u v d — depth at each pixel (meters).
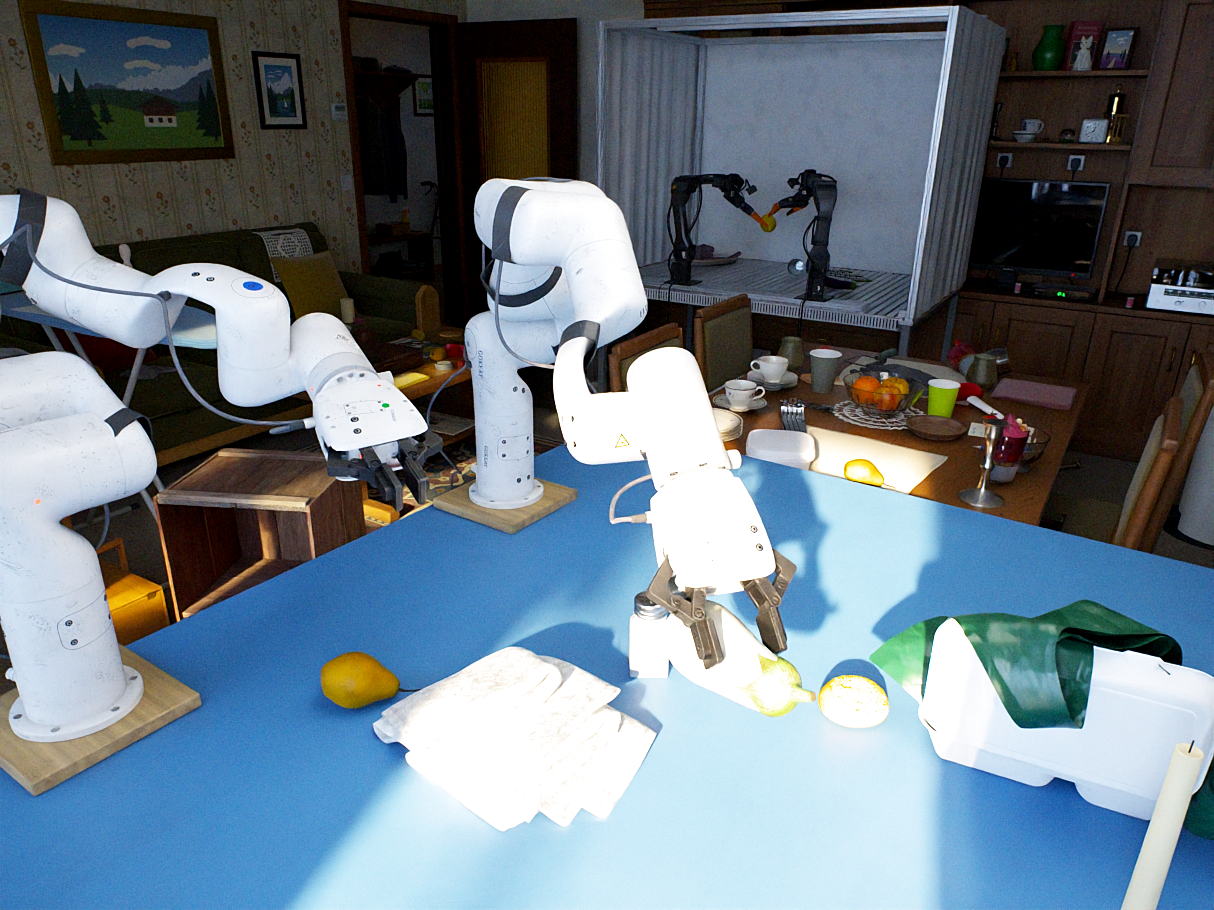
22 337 3.659
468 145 5.870
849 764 0.903
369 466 0.850
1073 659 0.761
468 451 4.124
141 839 0.797
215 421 3.844
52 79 3.754
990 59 3.519
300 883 0.755
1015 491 1.856
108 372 3.767
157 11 4.060
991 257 4.343
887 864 0.783
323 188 5.082
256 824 0.816
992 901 0.747
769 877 0.768
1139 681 0.741
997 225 4.284
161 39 4.109
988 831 0.821
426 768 0.881
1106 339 3.988
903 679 0.939
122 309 0.957
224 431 3.887
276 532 2.378
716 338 2.686
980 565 1.308
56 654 0.875
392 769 0.886
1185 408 2.127
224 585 2.271
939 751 0.907
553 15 5.443
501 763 0.848
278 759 0.898
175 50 4.176
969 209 3.827
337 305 4.751
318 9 4.806
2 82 3.609
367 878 0.760
